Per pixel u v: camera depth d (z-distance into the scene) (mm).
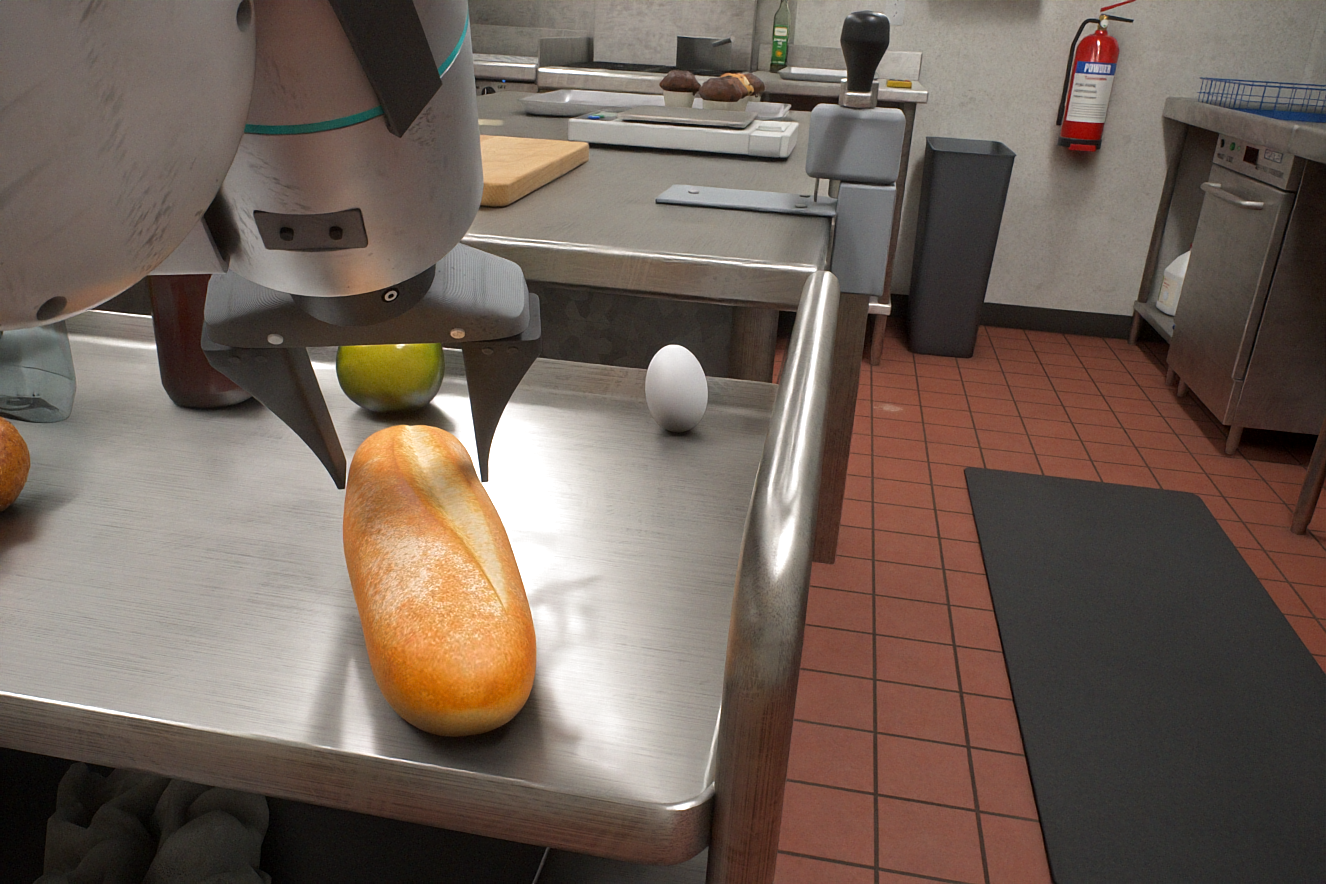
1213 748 1695
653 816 327
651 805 326
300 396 440
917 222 3932
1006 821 1525
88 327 799
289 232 299
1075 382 3508
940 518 2468
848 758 1639
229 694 406
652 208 963
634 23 3866
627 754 386
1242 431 2933
